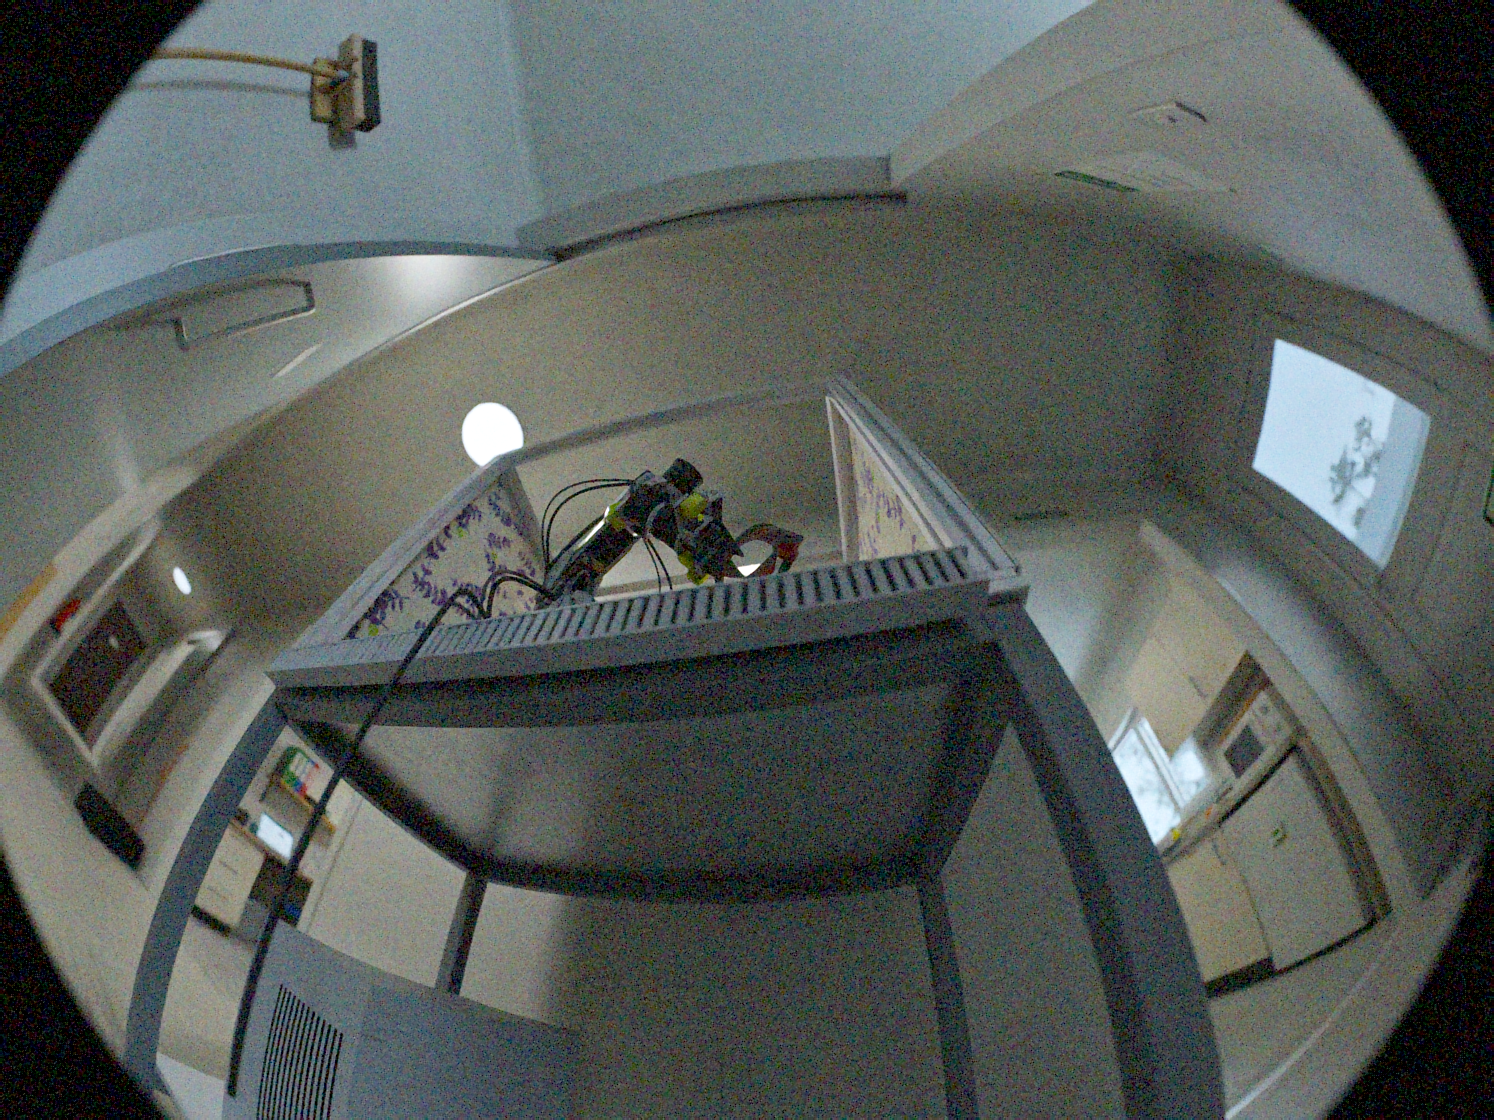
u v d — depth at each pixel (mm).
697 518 589
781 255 1487
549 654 314
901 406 1840
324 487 2008
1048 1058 358
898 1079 419
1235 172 230
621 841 566
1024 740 241
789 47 921
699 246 1466
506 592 1089
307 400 1662
